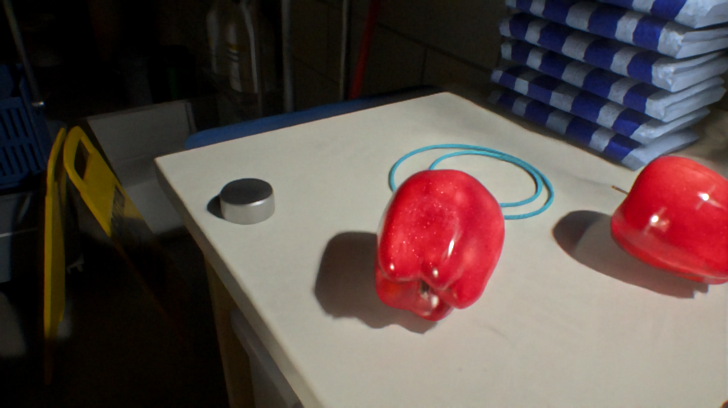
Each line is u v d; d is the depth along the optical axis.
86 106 2.630
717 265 0.311
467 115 0.567
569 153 0.504
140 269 1.199
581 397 0.266
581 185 0.452
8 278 1.422
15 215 1.321
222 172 0.434
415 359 0.281
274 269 0.336
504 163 0.478
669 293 0.339
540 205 0.421
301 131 0.509
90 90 2.807
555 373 0.278
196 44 2.356
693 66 0.450
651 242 0.323
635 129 0.464
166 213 1.698
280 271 0.334
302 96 1.619
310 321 0.300
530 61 0.534
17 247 1.378
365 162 0.464
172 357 1.353
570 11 0.476
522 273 0.347
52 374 1.284
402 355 0.283
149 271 1.257
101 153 1.731
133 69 2.520
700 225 0.309
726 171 0.493
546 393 0.267
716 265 0.311
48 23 2.973
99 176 1.161
